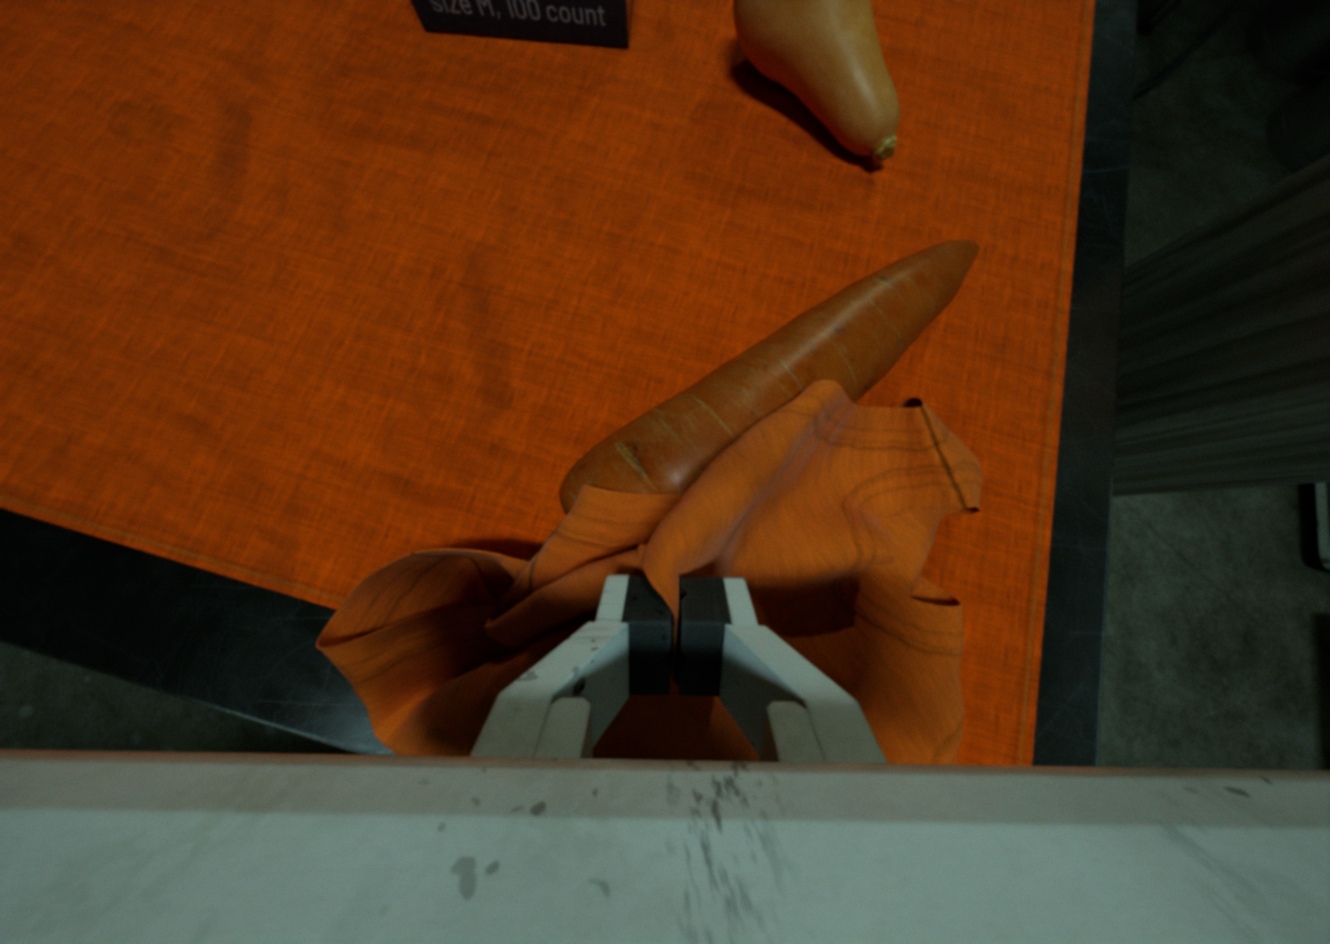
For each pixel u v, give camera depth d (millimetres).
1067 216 233
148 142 225
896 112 212
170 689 171
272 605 179
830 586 171
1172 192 1348
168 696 956
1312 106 1314
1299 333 212
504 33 245
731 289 217
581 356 206
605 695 72
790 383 151
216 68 237
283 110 232
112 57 236
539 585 138
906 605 172
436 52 244
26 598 176
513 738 52
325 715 170
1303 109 1334
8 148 221
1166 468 320
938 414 206
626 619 76
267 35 243
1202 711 1017
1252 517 1125
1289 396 211
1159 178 1359
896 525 183
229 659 174
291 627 177
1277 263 228
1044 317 219
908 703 164
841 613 173
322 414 196
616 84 243
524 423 198
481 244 218
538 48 247
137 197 218
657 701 96
